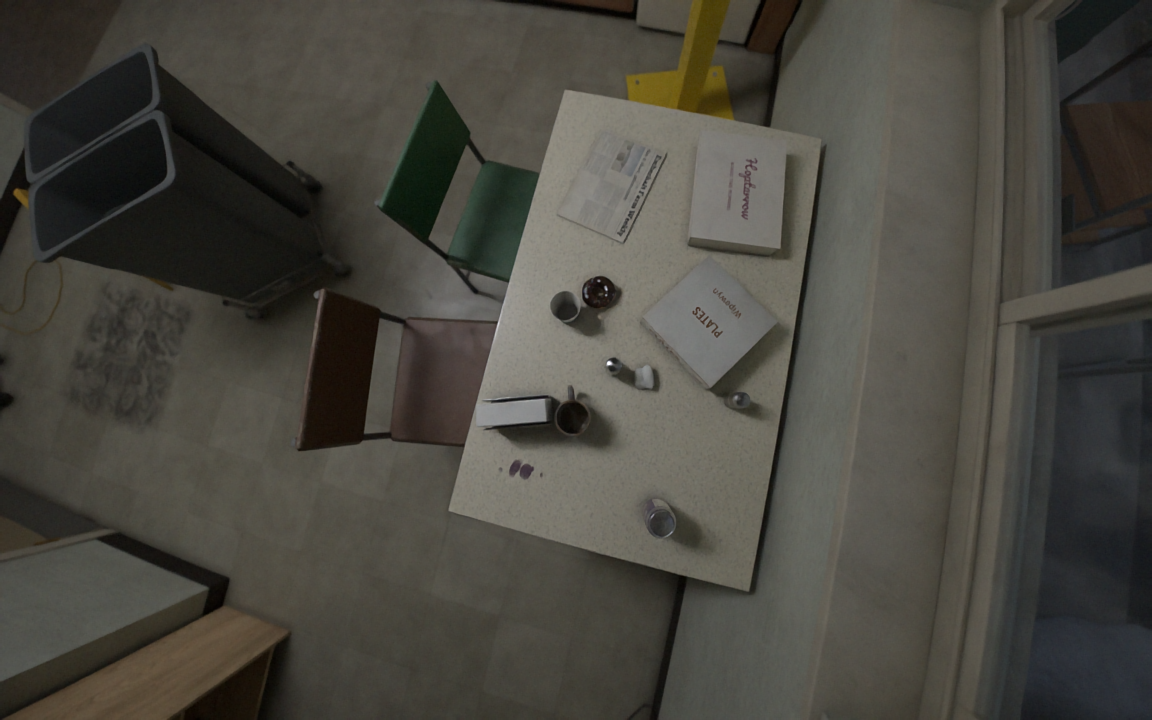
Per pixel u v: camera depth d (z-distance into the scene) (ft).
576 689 5.187
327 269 6.281
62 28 7.519
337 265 5.883
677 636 4.869
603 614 5.326
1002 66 2.449
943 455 2.244
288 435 5.883
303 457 5.822
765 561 3.138
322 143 6.659
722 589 3.853
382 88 6.782
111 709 3.498
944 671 1.967
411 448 5.781
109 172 3.788
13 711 3.068
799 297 3.661
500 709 5.180
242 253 4.720
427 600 5.439
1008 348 2.099
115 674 3.880
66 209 3.763
